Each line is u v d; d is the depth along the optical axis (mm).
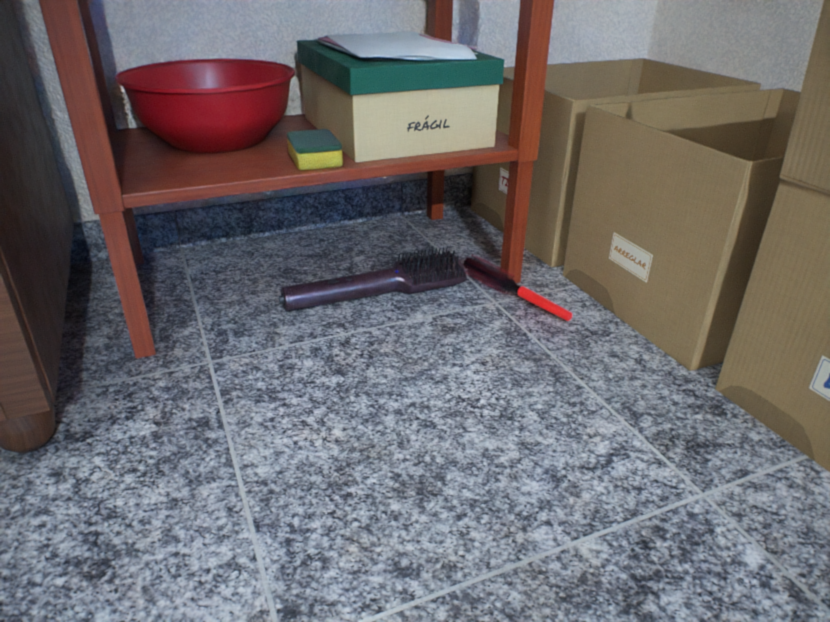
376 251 1228
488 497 685
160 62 1025
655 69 1390
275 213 1272
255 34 1114
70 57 701
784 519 663
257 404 818
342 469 719
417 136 941
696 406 825
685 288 871
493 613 566
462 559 616
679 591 588
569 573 603
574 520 659
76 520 652
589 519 660
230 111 885
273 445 752
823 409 714
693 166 818
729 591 588
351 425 785
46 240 829
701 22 1303
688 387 860
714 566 612
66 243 990
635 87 1443
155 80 1015
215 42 1095
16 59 883
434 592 584
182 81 1049
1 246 597
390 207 1367
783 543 636
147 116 898
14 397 644
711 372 891
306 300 1010
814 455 736
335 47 978
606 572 605
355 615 563
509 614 566
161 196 813
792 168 687
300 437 765
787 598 583
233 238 1262
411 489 694
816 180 665
